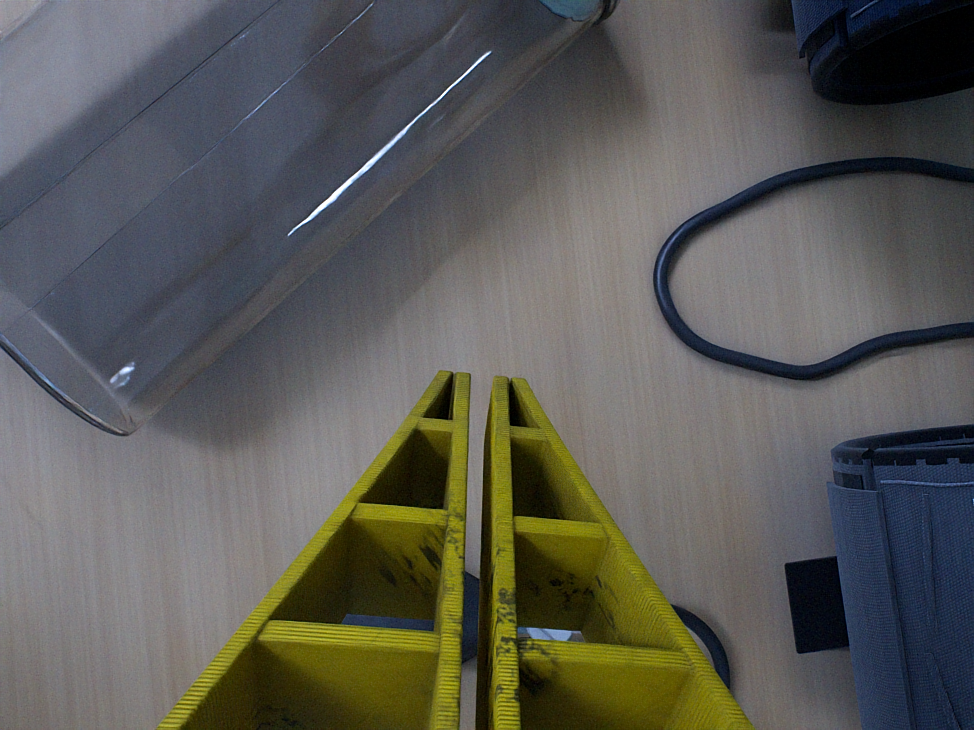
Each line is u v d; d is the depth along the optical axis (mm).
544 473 98
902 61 416
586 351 397
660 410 400
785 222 414
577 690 74
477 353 390
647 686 73
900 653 325
